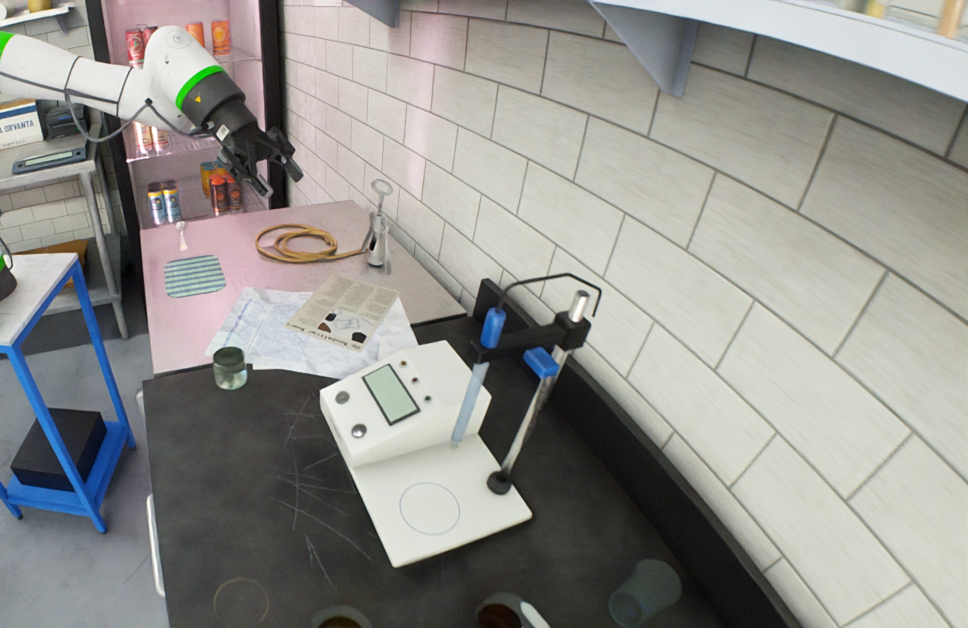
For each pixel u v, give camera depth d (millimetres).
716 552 381
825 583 268
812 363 293
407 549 497
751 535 363
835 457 270
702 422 433
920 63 88
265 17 1564
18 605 1310
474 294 888
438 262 997
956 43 70
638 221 486
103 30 1477
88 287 2251
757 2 158
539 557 480
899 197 190
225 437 666
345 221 1176
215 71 729
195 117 753
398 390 608
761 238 331
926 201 169
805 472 302
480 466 573
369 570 498
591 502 524
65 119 2016
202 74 722
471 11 675
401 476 575
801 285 296
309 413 691
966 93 73
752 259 346
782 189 297
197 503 584
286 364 774
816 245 274
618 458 535
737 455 386
